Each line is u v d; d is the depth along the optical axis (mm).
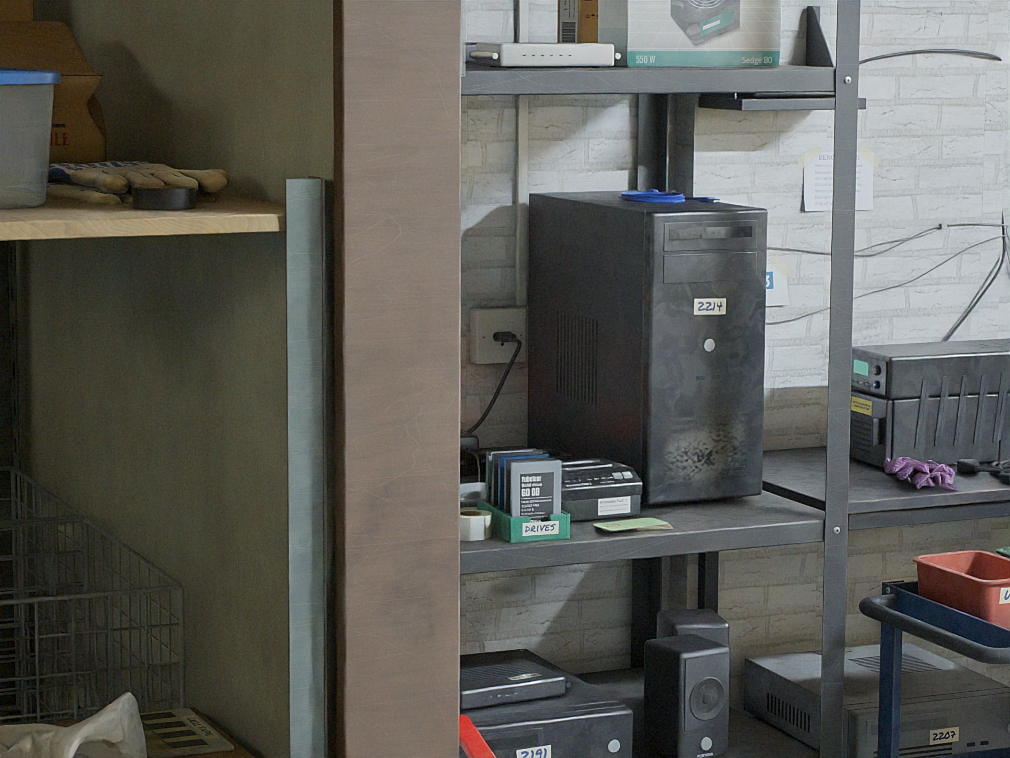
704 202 3701
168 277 2704
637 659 4095
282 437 2390
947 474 3736
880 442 3887
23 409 3348
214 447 2587
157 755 2443
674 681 3558
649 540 3410
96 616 3059
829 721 3563
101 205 2271
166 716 2570
